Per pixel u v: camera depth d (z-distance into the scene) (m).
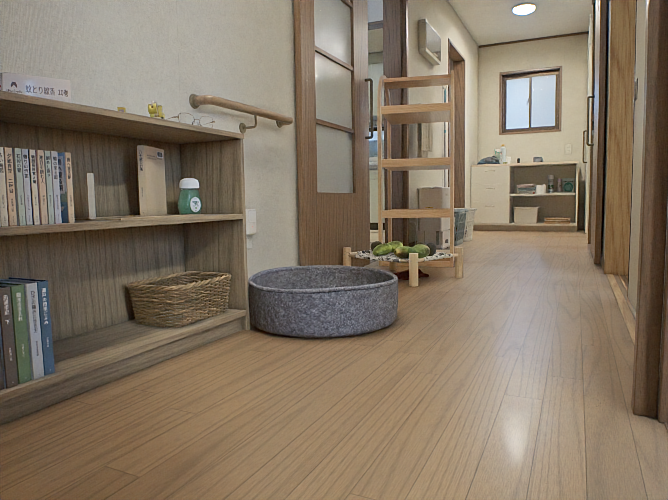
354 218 2.919
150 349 1.274
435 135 4.707
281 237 2.289
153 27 1.564
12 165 0.945
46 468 0.778
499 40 6.360
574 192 6.183
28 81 1.031
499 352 1.340
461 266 2.615
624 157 2.554
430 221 3.964
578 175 6.216
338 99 2.728
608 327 1.568
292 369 1.235
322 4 2.529
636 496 0.677
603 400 1.006
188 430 0.909
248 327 1.625
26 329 0.977
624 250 2.593
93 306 1.379
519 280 2.496
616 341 1.415
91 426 0.928
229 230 1.610
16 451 0.832
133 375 1.206
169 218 1.296
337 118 2.723
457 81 5.874
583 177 6.194
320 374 1.196
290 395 1.069
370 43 6.432
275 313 1.515
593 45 4.202
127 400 1.052
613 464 0.762
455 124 5.931
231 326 1.576
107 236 1.416
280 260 2.287
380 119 3.043
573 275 2.621
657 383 0.913
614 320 1.655
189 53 1.714
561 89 6.195
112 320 1.438
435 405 1.003
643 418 0.918
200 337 1.446
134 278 1.508
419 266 3.081
